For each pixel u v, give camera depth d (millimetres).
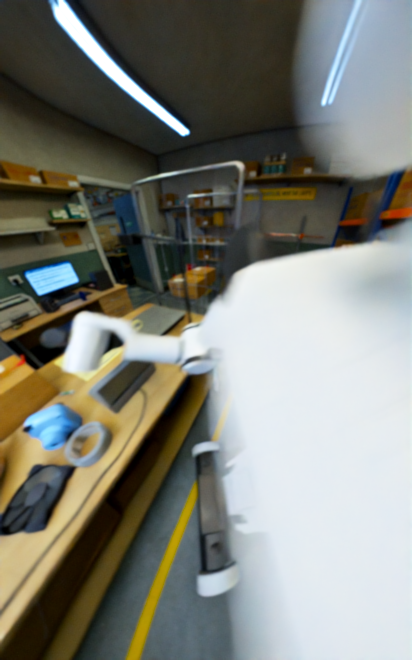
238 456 53
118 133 1758
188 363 348
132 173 2213
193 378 1330
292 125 1662
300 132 1693
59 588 460
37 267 1506
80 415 476
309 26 793
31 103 1134
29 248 1403
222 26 788
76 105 1251
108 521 598
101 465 367
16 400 415
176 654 468
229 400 70
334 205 1992
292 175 1811
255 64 970
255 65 977
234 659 462
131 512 645
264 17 761
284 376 52
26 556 239
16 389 413
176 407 1111
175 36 825
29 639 413
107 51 854
